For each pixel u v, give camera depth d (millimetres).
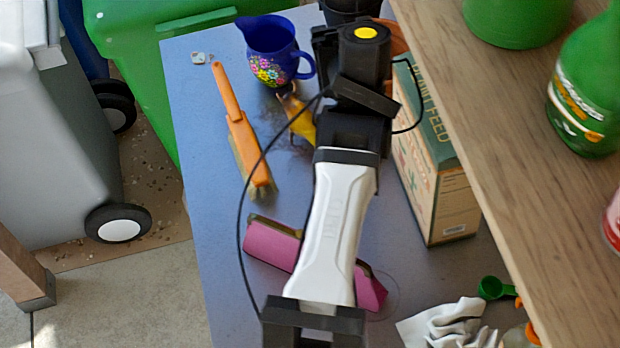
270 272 1161
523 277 568
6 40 1519
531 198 605
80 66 2108
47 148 1798
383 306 1110
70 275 2186
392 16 1441
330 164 730
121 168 2383
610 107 556
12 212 2007
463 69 688
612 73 540
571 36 579
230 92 1285
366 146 751
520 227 592
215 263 1180
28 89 1602
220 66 1316
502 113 656
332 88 770
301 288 647
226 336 1110
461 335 1038
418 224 1172
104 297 2135
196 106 1366
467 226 1121
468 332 1042
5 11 1569
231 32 1462
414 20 729
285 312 629
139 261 2188
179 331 2052
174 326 2062
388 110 775
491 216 602
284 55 1280
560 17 667
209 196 1252
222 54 1432
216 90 1382
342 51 782
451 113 662
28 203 1988
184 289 2122
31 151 1793
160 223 2256
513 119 651
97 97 2302
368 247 1168
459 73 686
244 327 1115
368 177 723
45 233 2147
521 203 604
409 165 1122
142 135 2451
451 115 660
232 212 1230
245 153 1221
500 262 1130
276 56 1271
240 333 1110
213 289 1155
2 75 1521
